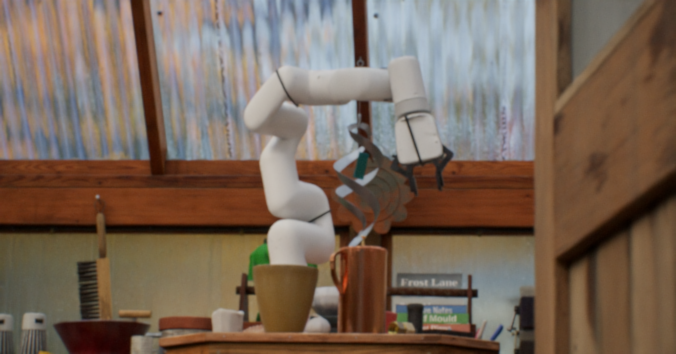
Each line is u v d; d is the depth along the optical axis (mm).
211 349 3784
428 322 4769
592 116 1553
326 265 5114
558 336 1686
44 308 5154
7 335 4879
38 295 5163
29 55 5063
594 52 1633
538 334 1754
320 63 5013
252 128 4218
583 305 1631
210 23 4966
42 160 5185
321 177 5096
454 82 5017
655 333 1377
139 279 5149
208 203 5107
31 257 5188
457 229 5062
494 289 5061
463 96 5037
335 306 4557
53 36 5025
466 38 4926
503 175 5068
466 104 5045
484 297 5059
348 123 5114
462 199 5051
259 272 3885
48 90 5112
